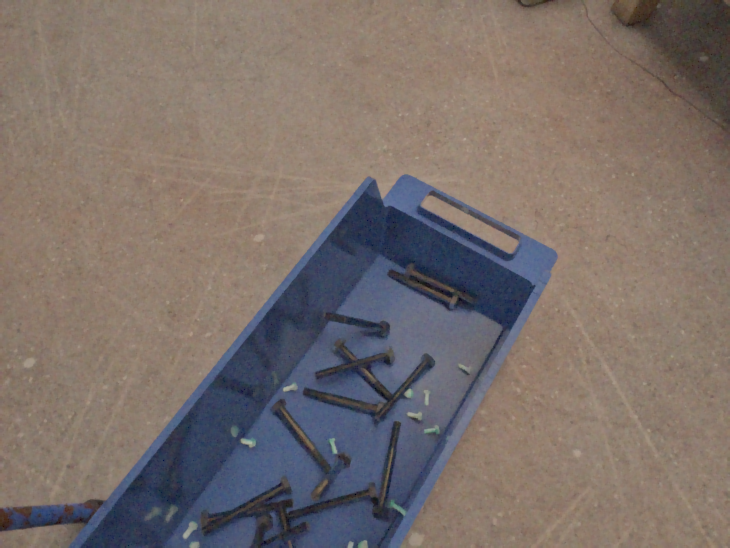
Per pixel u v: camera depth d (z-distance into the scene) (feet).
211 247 2.245
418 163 2.423
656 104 2.554
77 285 2.179
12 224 2.334
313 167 2.431
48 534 1.743
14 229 2.321
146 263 2.218
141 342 2.053
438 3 2.952
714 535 1.687
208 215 2.322
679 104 2.549
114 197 2.385
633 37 2.780
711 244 2.182
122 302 2.136
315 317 1.900
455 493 1.766
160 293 2.150
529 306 1.501
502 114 2.551
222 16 2.957
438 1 2.960
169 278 2.182
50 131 2.588
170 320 2.093
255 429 1.874
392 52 2.777
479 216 1.916
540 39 2.793
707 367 1.941
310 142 2.502
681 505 1.729
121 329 2.081
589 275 2.130
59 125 2.605
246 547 1.699
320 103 2.621
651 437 1.831
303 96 2.647
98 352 2.038
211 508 1.756
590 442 1.830
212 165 2.453
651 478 1.770
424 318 2.055
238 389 1.610
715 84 2.605
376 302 2.092
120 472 1.828
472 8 2.924
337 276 1.888
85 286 2.175
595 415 1.872
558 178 2.362
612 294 2.088
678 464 1.788
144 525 1.500
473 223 2.262
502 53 2.751
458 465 1.808
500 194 2.329
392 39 2.823
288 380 1.954
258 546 1.554
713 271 2.123
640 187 2.326
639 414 1.868
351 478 1.788
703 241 2.189
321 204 2.332
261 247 2.237
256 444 1.850
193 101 2.654
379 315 2.066
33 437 1.893
